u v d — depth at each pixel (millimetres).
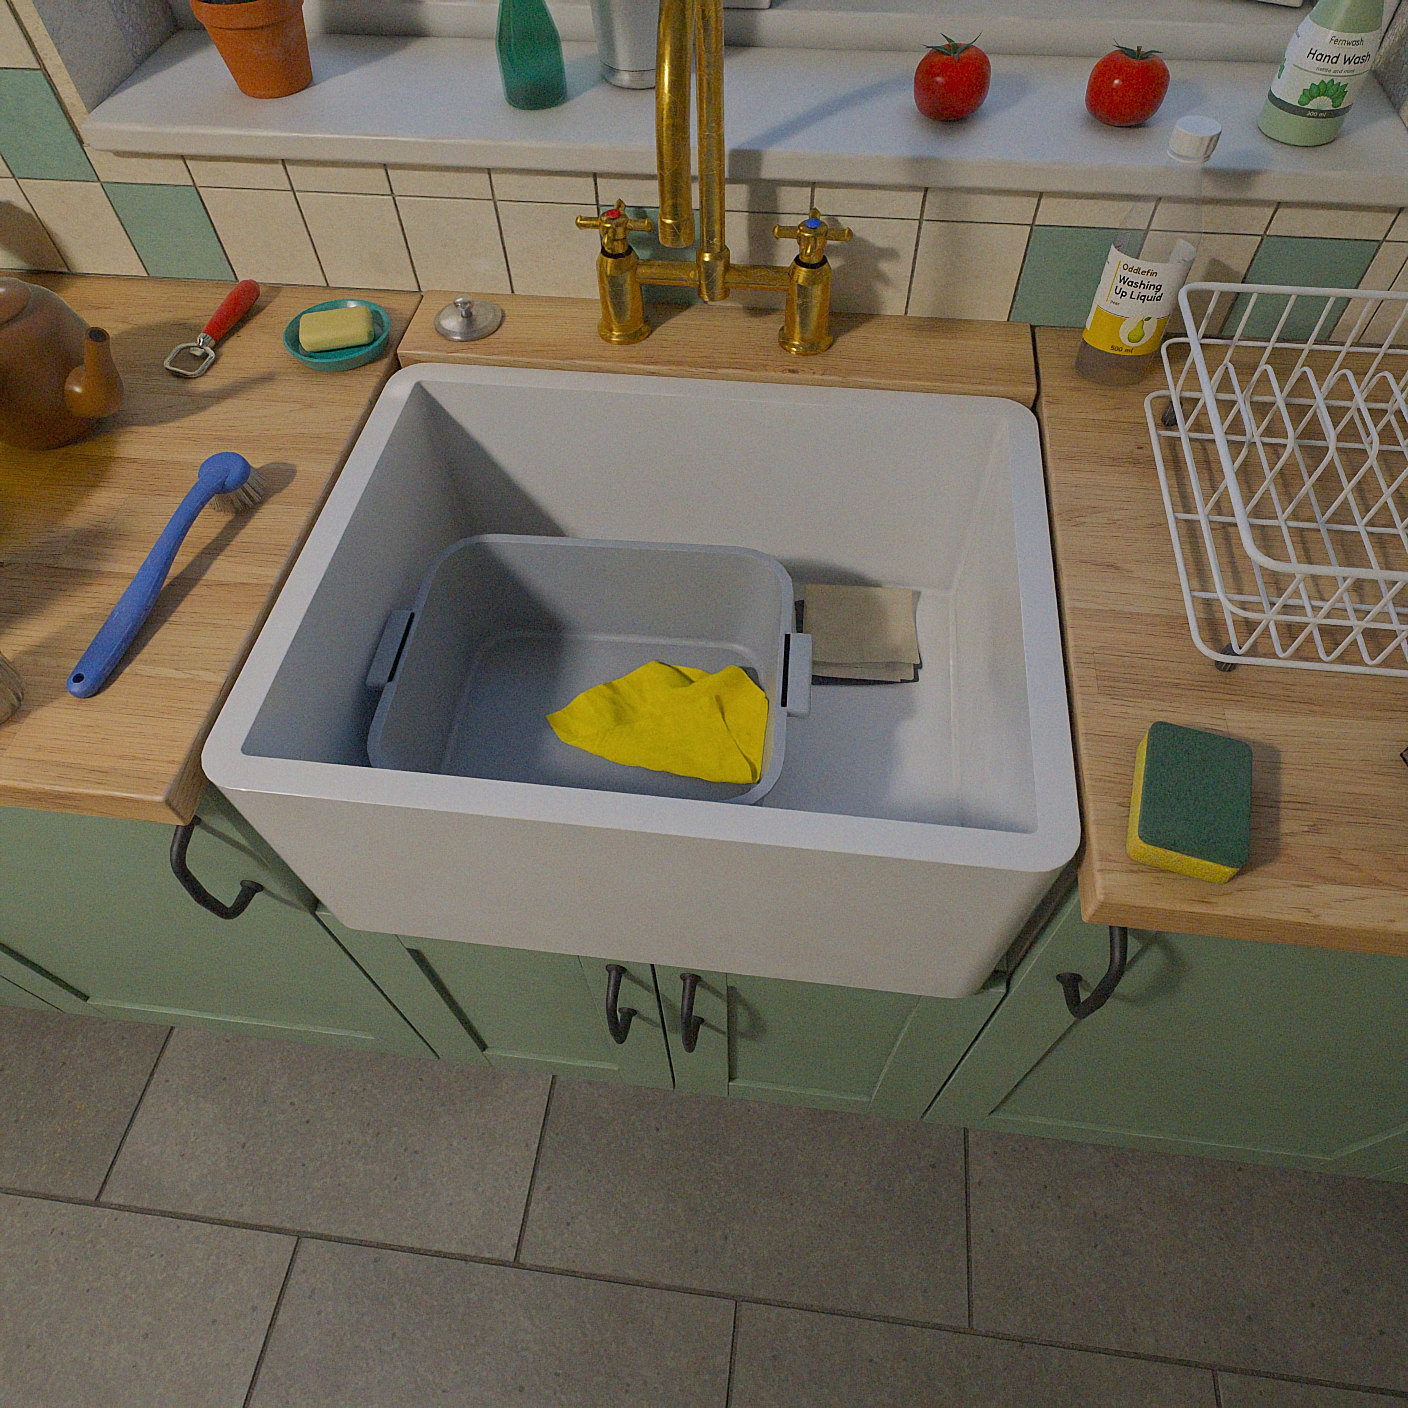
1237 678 716
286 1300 1284
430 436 994
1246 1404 1200
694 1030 1027
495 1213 1338
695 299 991
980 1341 1243
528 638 1063
